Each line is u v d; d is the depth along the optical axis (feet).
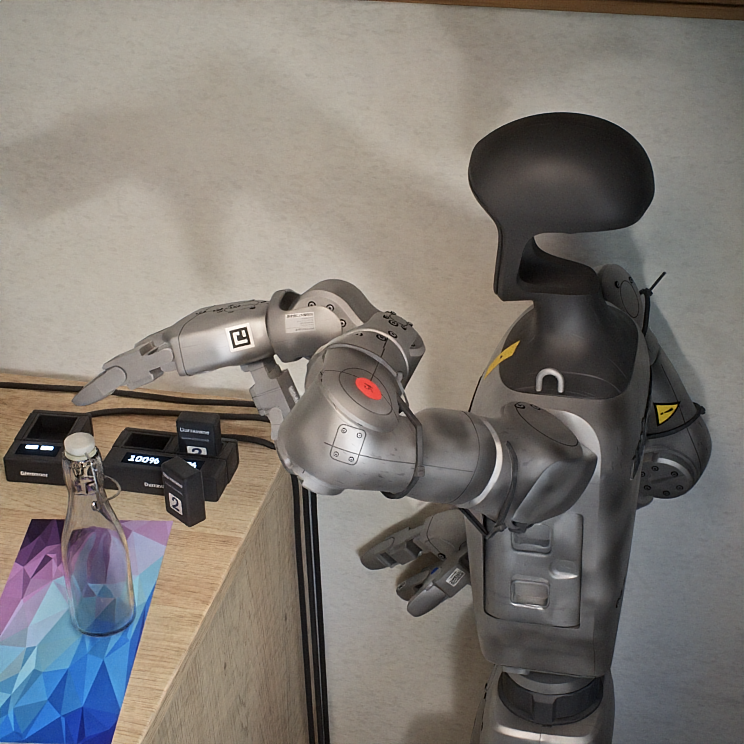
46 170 5.713
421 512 6.073
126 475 5.421
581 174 4.112
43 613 4.945
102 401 5.931
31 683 4.688
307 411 3.738
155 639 4.837
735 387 5.516
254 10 5.240
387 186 5.442
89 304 5.952
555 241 5.401
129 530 5.278
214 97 5.425
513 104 5.197
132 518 5.337
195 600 4.981
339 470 3.719
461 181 5.371
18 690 4.665
